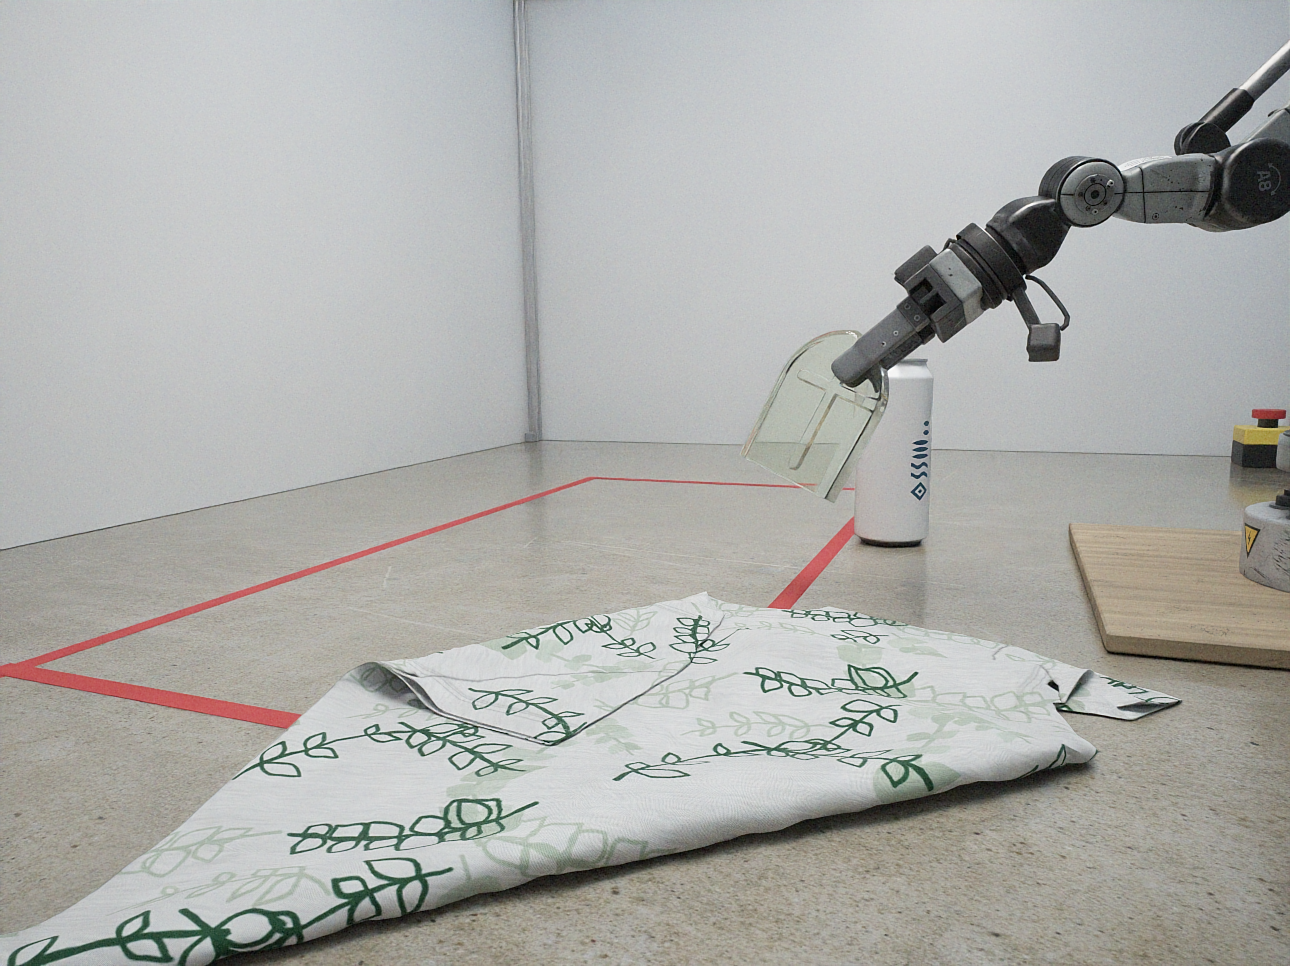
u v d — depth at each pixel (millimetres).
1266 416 1257
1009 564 736
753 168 1582
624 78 1643
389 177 1369
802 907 291
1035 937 275
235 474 1118
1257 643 495
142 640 578
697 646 535
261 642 569
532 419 1804
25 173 865
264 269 1147
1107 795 359
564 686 474
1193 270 1363
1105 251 1402
